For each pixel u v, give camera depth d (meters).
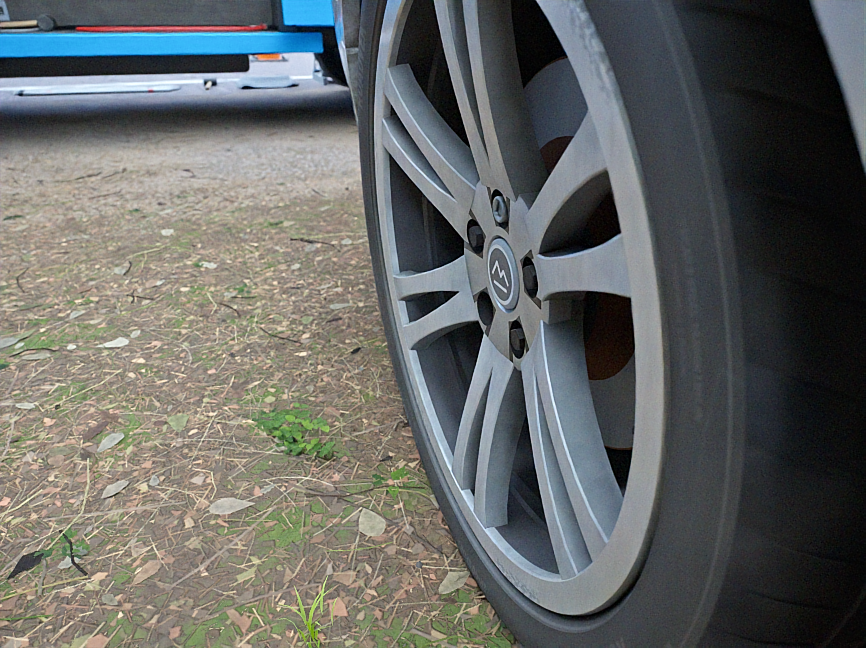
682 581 0.266
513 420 0.543
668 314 0.248
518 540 0.543
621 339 0.484
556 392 0.419
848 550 0.245
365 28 0.592
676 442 0.257
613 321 0.477
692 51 0.212
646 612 0.302
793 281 0.208
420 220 0.722
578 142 0.300
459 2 0.429
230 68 3.020
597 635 0.367
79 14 2.521
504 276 0.506
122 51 2.369
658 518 0.298
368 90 0.642
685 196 0.219
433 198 0.588
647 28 0.222
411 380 0.731
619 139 0.264
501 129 0.430
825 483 0.227
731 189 0.208
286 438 0.821
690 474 0.247
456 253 0.721
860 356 0.215
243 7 2.704
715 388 0.225
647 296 0.267
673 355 0.249
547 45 0.616
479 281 0.564
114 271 1.358
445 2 0.427
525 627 0.483
